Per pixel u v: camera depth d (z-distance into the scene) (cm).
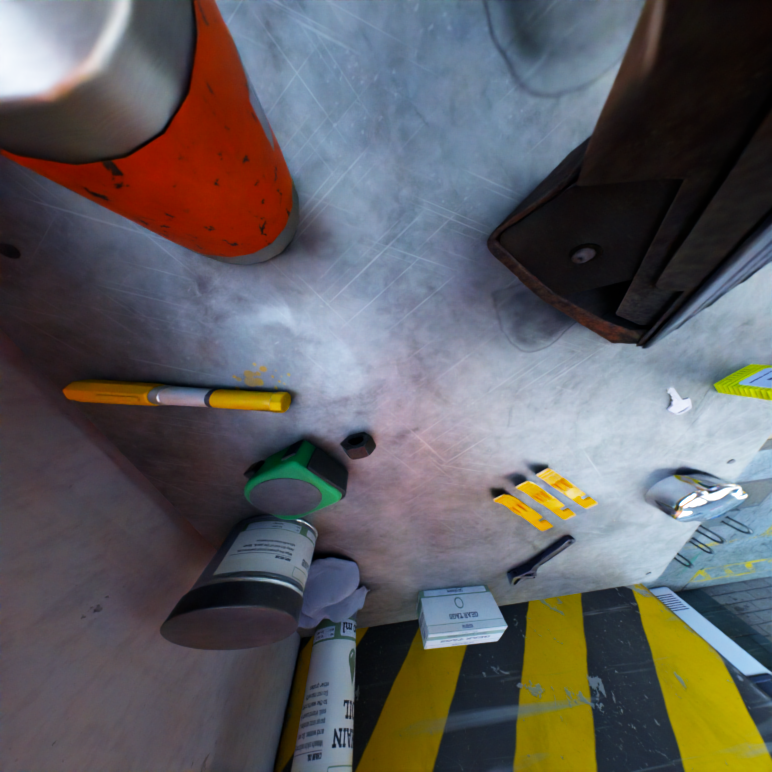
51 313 12.5
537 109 10.5
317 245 12.2
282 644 35.3
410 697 32.2
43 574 14.3
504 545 27.8
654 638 35.0
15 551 13.5
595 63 10.0
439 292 13.8
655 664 32.5
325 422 17.4
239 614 14.5
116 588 17.6
